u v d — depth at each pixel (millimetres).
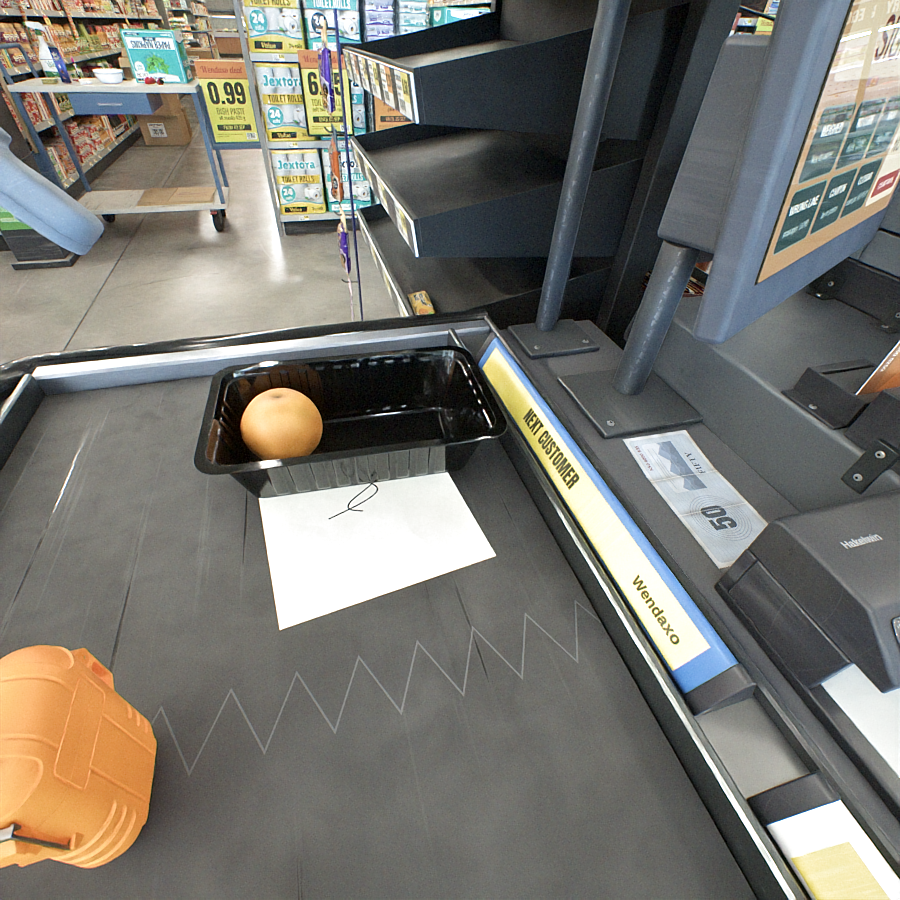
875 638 239
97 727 201
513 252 662
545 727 272
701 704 263
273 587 334
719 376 464
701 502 406
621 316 751
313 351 553
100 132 4634
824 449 376
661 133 581
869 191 373
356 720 272
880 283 509
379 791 247
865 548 268
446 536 372
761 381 422
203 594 329
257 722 270
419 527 378
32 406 474
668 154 591
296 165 3095
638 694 287
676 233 396
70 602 322
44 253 2783
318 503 394
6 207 116
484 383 424
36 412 474
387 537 370
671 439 461
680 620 283
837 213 340
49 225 120
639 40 527
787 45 218
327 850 229
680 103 553
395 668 295
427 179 831
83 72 4884
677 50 539
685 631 279
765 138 239
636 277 707
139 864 223
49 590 328
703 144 354
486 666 297
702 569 356
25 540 358
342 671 292
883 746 260
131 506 386
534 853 230
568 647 308
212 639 305
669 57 547
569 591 339
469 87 514
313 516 383
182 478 411
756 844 218
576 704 282
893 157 377
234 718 271
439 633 313
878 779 250
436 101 515
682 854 232
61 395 496
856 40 233
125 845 213
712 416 481
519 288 804
